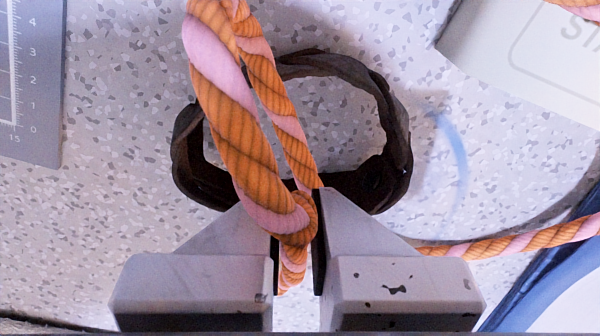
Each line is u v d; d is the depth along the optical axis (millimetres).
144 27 119
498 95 133
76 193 153
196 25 55
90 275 179
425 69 128
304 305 193
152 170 148
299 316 198
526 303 181
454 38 112
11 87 127
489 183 153
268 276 65
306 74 106
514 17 93
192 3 59
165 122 137
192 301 60
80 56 124
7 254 171
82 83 129
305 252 104
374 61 126
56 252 171
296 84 130
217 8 58
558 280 171
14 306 190
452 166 149
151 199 156
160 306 60
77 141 141
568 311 186
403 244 79
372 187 133
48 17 115
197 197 127
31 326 192
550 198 158
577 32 95
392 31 121
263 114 136
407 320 63
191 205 158
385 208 129
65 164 146
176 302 60
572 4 83
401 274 66
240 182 58
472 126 139
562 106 105
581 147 145
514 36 95
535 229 167
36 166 146
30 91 127
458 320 64
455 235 168
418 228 166
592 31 95
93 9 116
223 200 135
